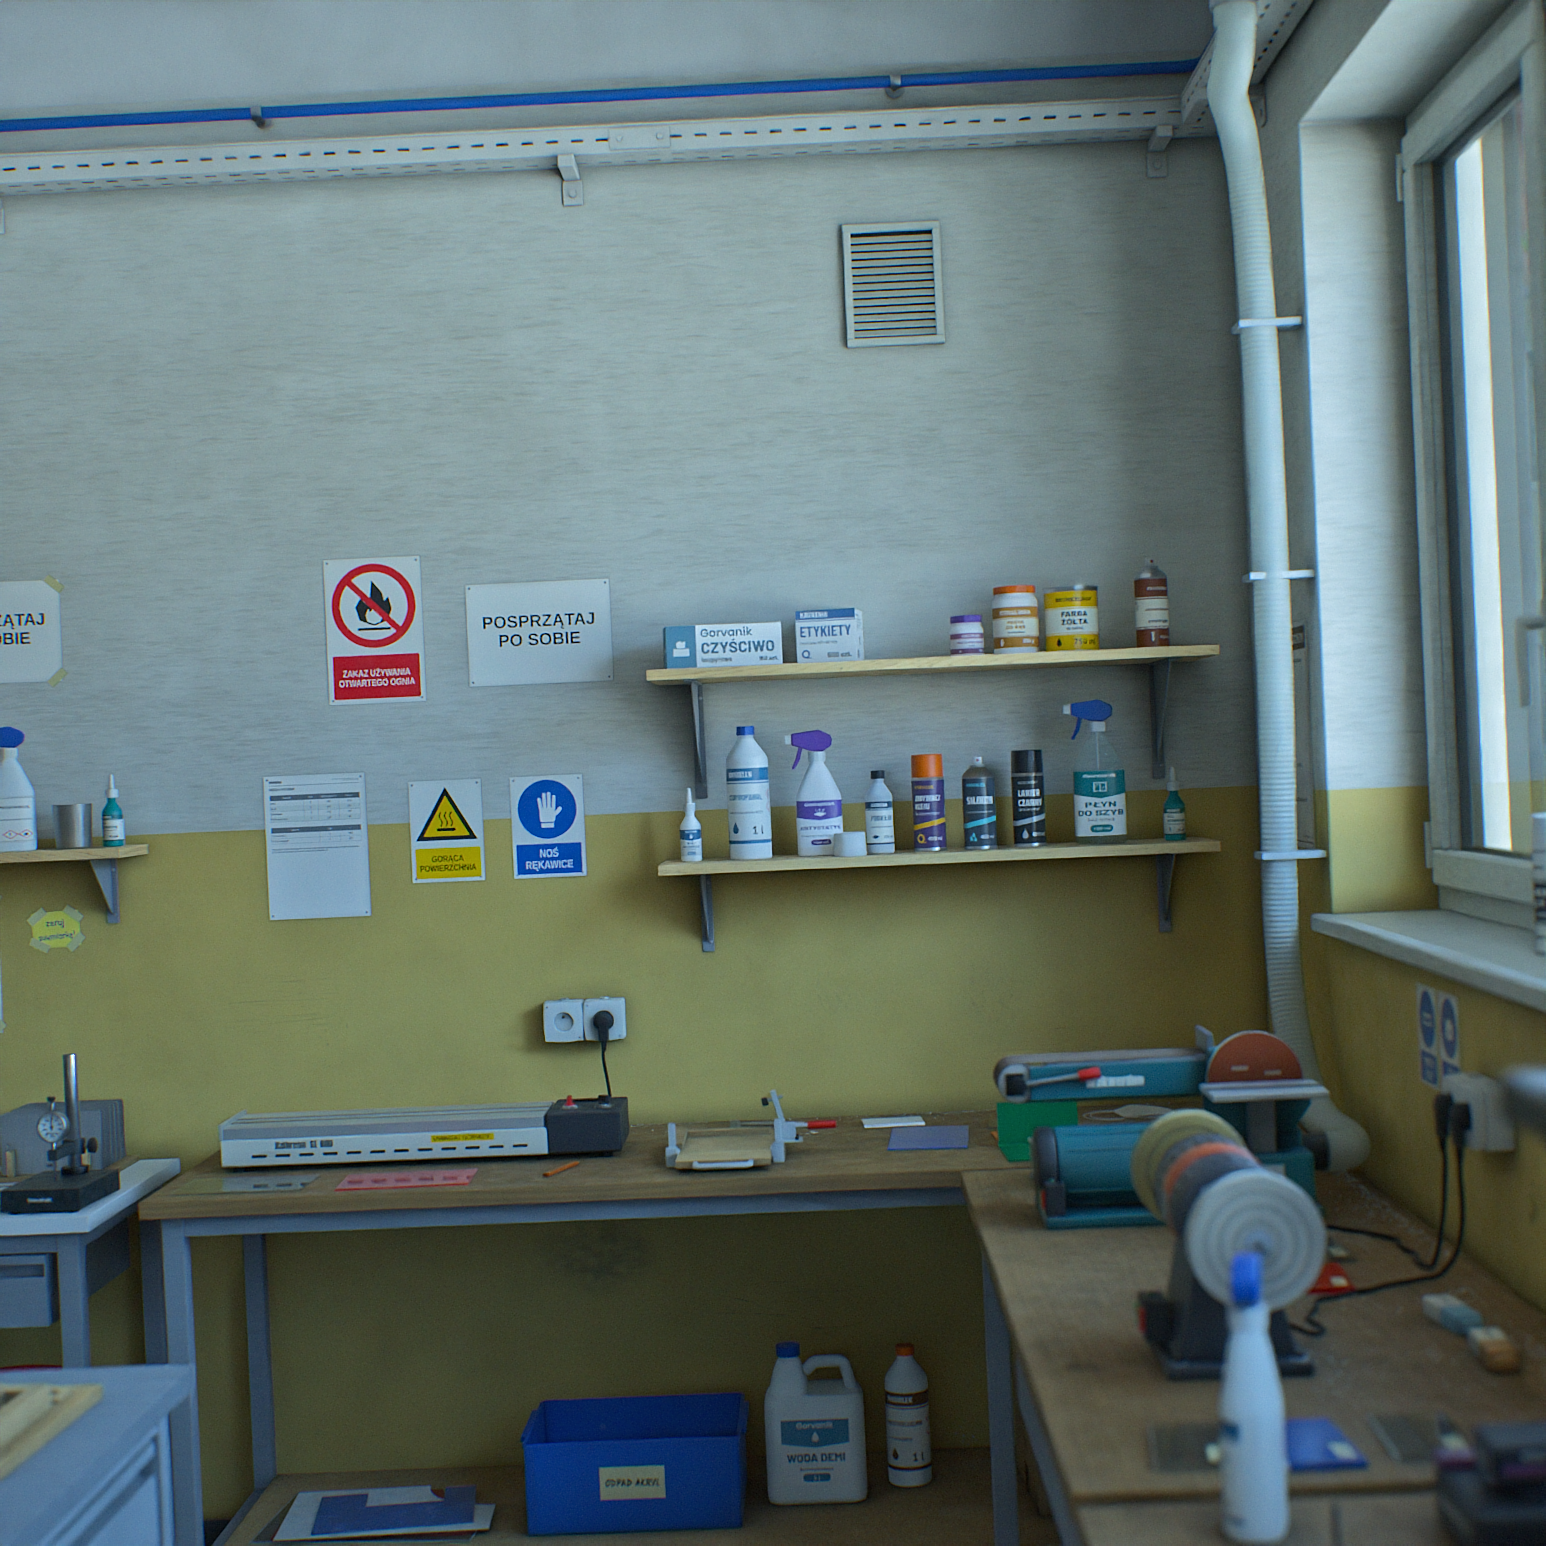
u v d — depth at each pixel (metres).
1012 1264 3.321
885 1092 4.773
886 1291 4.776
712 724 4.775
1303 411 4.156
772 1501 4.406
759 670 4.452
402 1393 4.796
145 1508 2.900
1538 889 3.205
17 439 4.797
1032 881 4.765
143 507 4.793
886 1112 4.773
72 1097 4.370
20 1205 4.216
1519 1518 2.011
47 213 4.793
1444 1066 3.389
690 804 4.645
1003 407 4.759
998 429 4.760
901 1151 4.301
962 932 4.768
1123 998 4.763
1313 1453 2.361
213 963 4.797
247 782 4.793
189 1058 4.799
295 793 4.789
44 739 4.800
